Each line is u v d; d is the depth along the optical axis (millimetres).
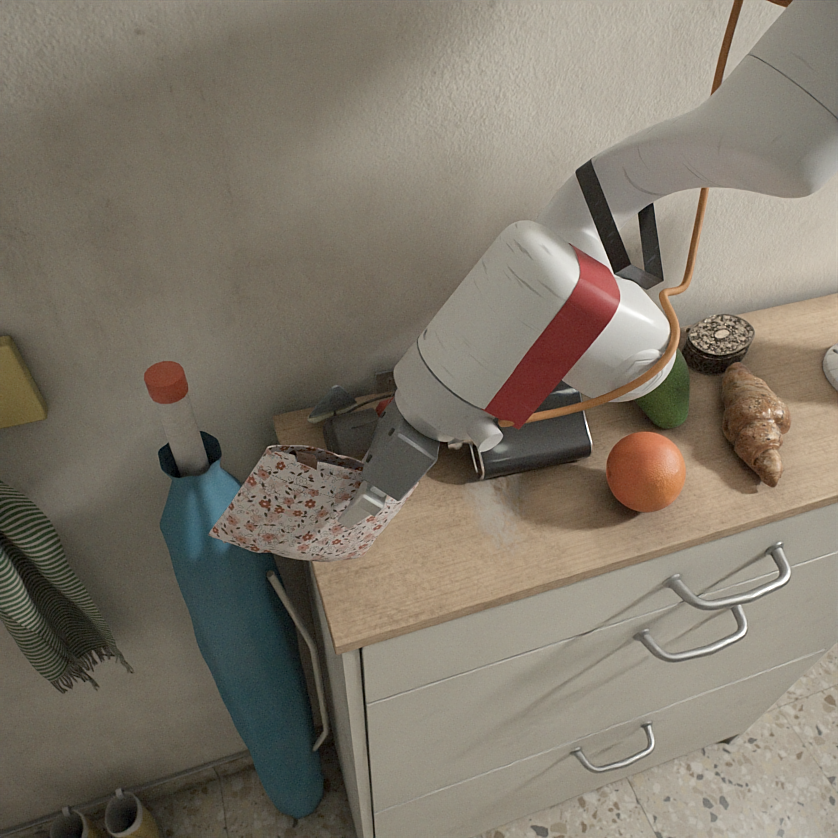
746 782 1431
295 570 989
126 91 492
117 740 1178
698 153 411
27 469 703
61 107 486
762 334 852
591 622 720
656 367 440
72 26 455
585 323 404
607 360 436
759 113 376
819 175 387
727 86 395
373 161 590
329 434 665
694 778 1434
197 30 480
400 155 594
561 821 1374
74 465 719
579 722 974
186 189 555
